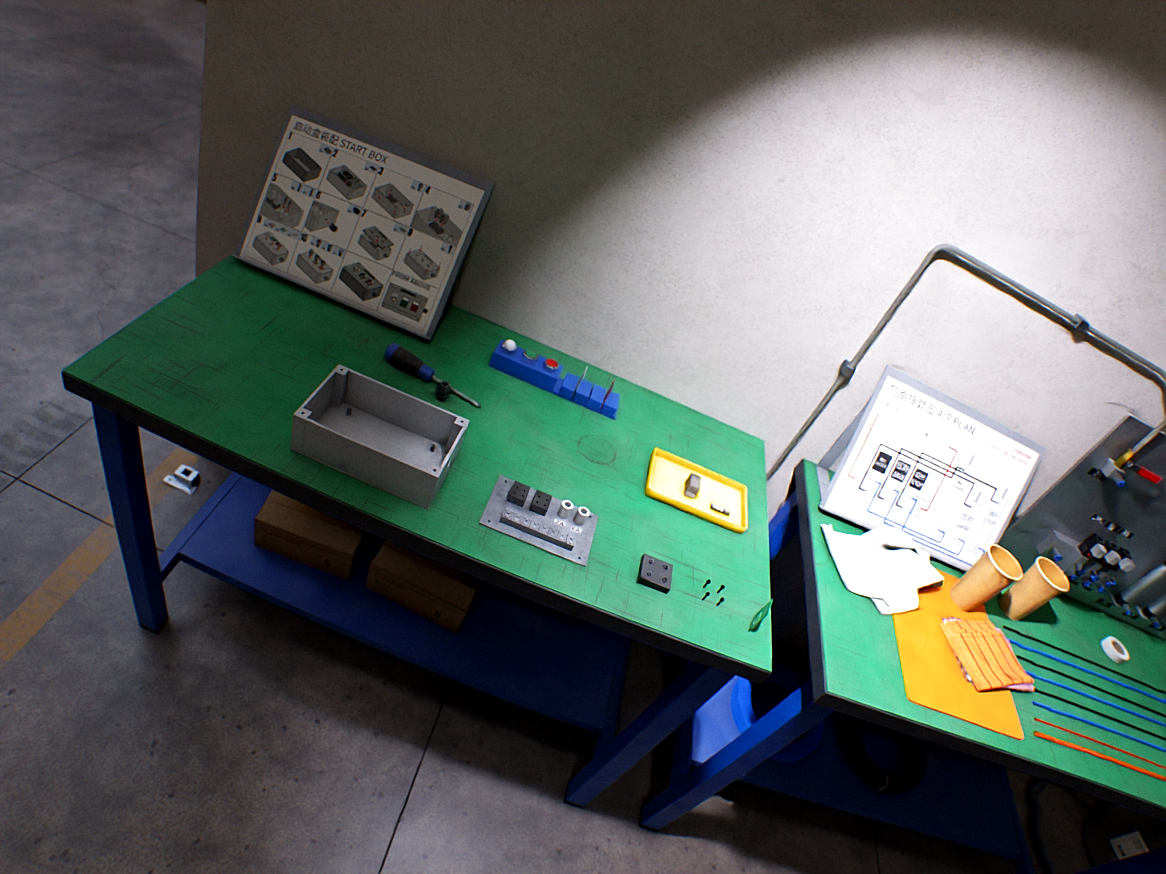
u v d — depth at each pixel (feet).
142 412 2.920
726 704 5.323
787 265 3.945
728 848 4.935
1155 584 4.358
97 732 3.889
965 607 4.066
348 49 3.615
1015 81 3.067
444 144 3.881
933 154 3.381
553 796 4.803
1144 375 3.843
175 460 5.710
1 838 3.312
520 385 4.151
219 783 3.982
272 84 3.809
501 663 4.886
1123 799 3.412
